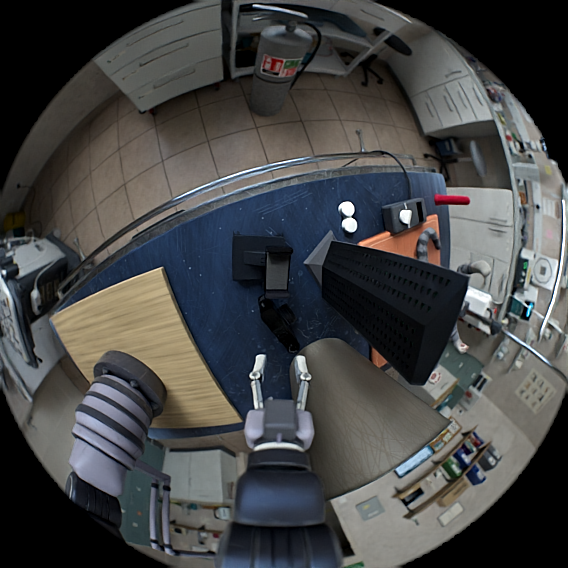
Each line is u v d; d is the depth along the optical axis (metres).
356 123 0.848
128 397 0.213
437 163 1.066
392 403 0.188
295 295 0.334
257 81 0.445
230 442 1.706
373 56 0.390
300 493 0.053
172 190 0.793
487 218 0.685
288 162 0.286
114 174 0.625
